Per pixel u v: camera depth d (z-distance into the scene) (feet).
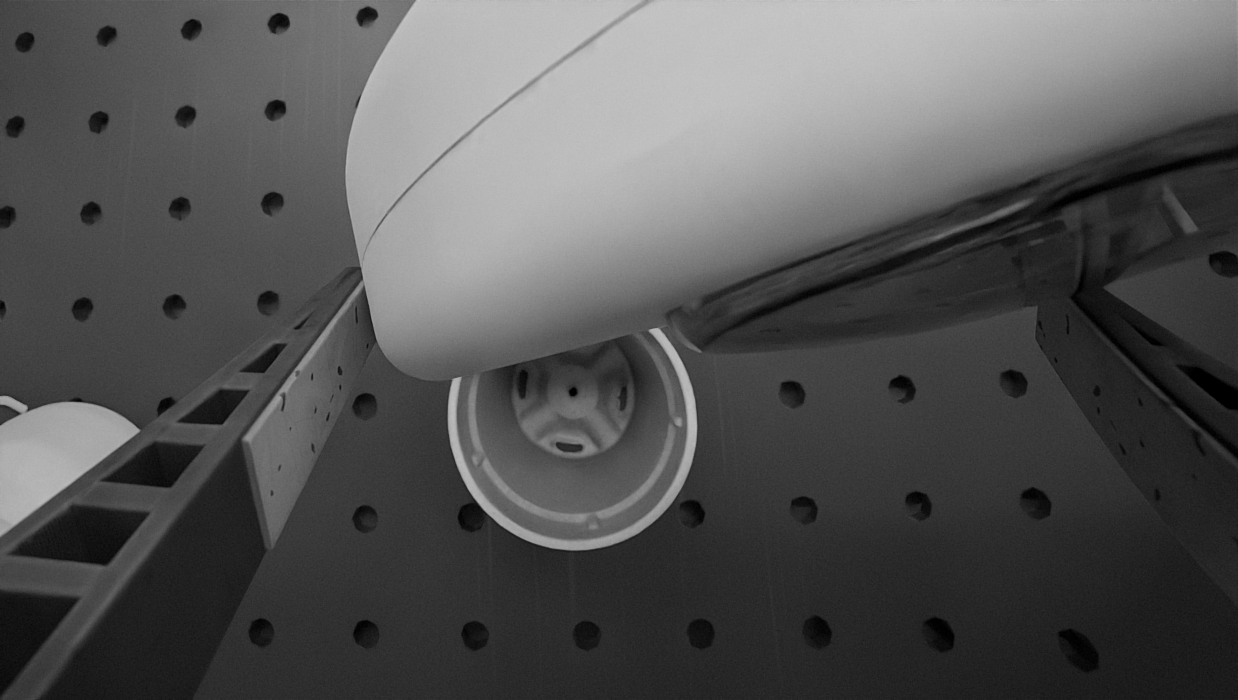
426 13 0.288
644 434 1.206
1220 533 0.282
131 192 1.502
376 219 0.348
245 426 0.330
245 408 0.341
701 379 1.312
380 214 0.342
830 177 0.180
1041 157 0.169
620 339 1.256
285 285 1.426
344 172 1.467
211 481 0.303
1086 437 1.228
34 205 1.517
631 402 1.309
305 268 1.430
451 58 0.273
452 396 1.084
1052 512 1.208
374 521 1.347
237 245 1.454
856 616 1.201
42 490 1.206
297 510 1.328
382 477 1.327
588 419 1.305
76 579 0.256
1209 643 1.163
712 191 0.195
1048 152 0.166
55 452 1.251
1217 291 1.261
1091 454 1.221
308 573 1.301
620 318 0.262
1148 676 1.158
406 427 1.343
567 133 0.226
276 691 1.261
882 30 0.168
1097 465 1.217
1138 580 1.180
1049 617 1.177
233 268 1.444
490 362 0.313
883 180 0.176
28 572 0.260
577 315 0.249
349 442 1.347
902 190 0.177
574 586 1.255
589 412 1.307
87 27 1.601
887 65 0.167
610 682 1.214
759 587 1.225
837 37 0.173
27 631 0.258
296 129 1.498
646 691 1.206
